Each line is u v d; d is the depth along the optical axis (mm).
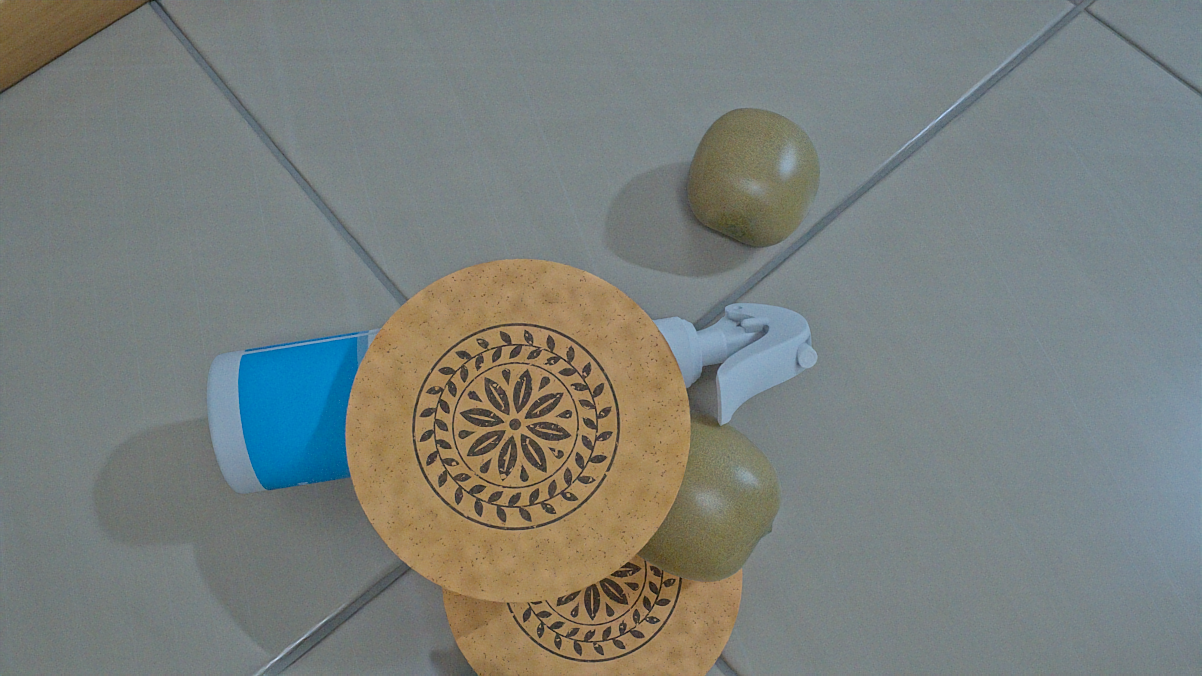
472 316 243
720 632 261
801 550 281
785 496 288
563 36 375
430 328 242
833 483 290
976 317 315
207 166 349
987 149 347
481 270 246
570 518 229
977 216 333
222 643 270
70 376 310
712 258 327
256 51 376
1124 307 316
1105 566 275
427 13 383
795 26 376
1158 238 328
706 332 285
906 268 324
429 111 359
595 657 259
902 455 293
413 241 332
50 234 337
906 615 271
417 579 279
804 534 283
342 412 248
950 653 265
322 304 321
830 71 365
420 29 379
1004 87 361
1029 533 281
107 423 302
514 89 363
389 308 320
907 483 289
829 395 303
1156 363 306
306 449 248
